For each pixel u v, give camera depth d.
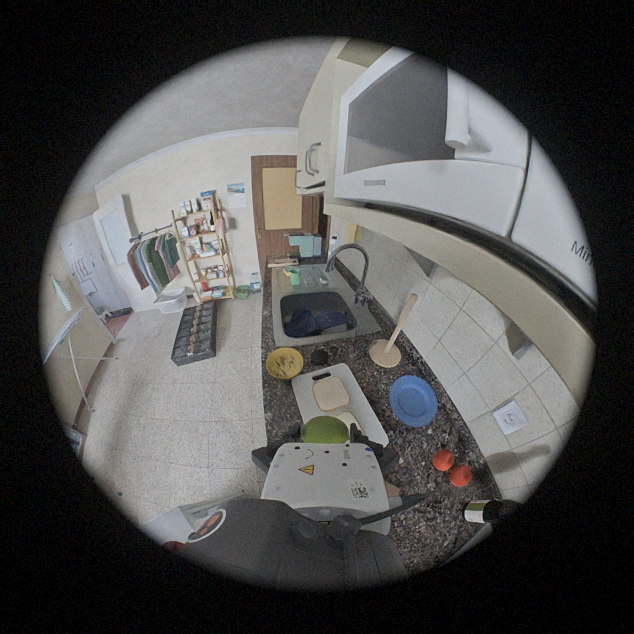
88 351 0.786
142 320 1.801
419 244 0.111
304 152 0.668
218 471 0.710
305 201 1.821
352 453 0.116
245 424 1.051
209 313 1.866
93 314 0.937
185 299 2.147
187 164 1.104
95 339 0.946
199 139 0.927
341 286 1.007
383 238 0.701
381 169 0.137
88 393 0.617
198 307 1.950
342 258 1.231
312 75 0.325
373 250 0.806
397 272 0.654
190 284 2.208
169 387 1.139
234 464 0.784
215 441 0.888
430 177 0.086
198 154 1.076
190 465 0.676
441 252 0.092
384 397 0.468
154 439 0.713
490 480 0.151
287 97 0.570
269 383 0.493
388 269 0.713
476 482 0.182
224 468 0.742
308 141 0.558
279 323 0.715
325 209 0.316
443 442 0.322
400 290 0.654
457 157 0.056
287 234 1.197
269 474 0.085
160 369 1.261
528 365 0.169
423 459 0.295
